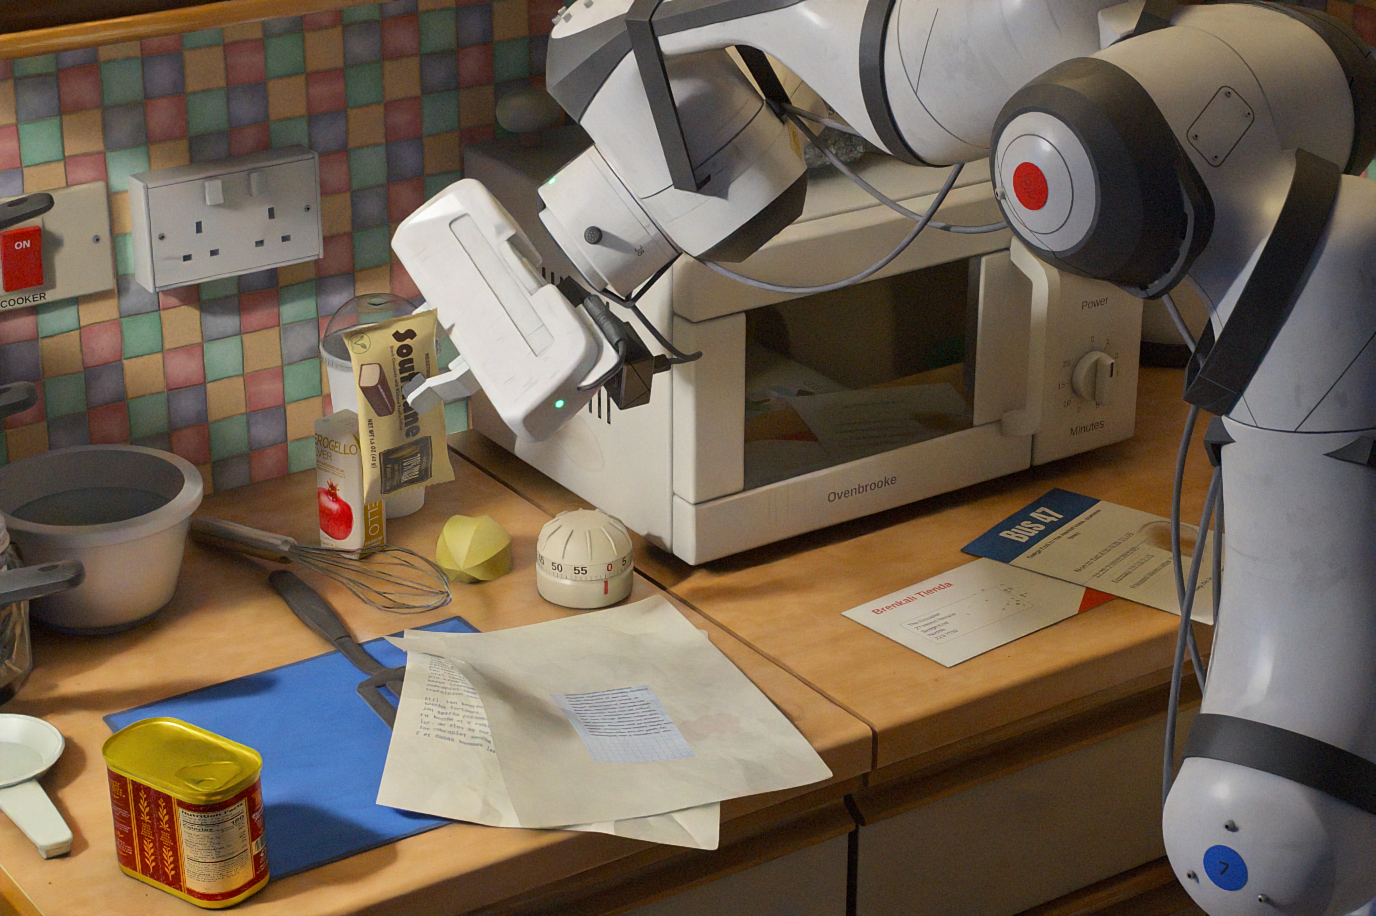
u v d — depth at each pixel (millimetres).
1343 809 1330
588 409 2165
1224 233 1333
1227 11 1406
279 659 1989
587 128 1690
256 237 2163
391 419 1823
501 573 2112
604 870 1819
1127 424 2305
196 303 2186
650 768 1844
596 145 1790
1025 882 2074
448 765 1804
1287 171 1348
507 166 2189
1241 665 1368
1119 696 2050
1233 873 1337
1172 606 2068
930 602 2073
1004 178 1355
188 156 2140
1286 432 1332
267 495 2246
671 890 1862
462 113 2265
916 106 1478
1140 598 2078
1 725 1871
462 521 2118
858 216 2085
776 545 2164
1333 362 1313
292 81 2169
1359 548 1337
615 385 1889
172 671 1972
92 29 1717
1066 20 1399
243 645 2008
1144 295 1355
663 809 1802
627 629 2031
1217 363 1337
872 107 1498
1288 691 1348
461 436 2358
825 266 2065
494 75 2270
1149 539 2175
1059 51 1405
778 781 1839
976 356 2185
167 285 2134
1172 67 1342
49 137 2072
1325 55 1391
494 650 1995
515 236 1820
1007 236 2158
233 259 2158
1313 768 1328
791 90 1746
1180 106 1330
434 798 1786
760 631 2031
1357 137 1400
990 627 2036
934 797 1977
